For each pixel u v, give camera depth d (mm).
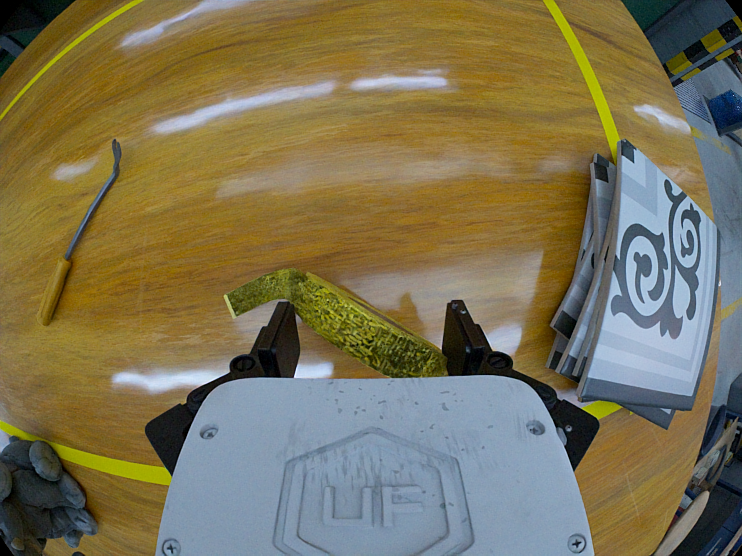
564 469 58
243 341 226
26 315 210
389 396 82
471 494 55
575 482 55
